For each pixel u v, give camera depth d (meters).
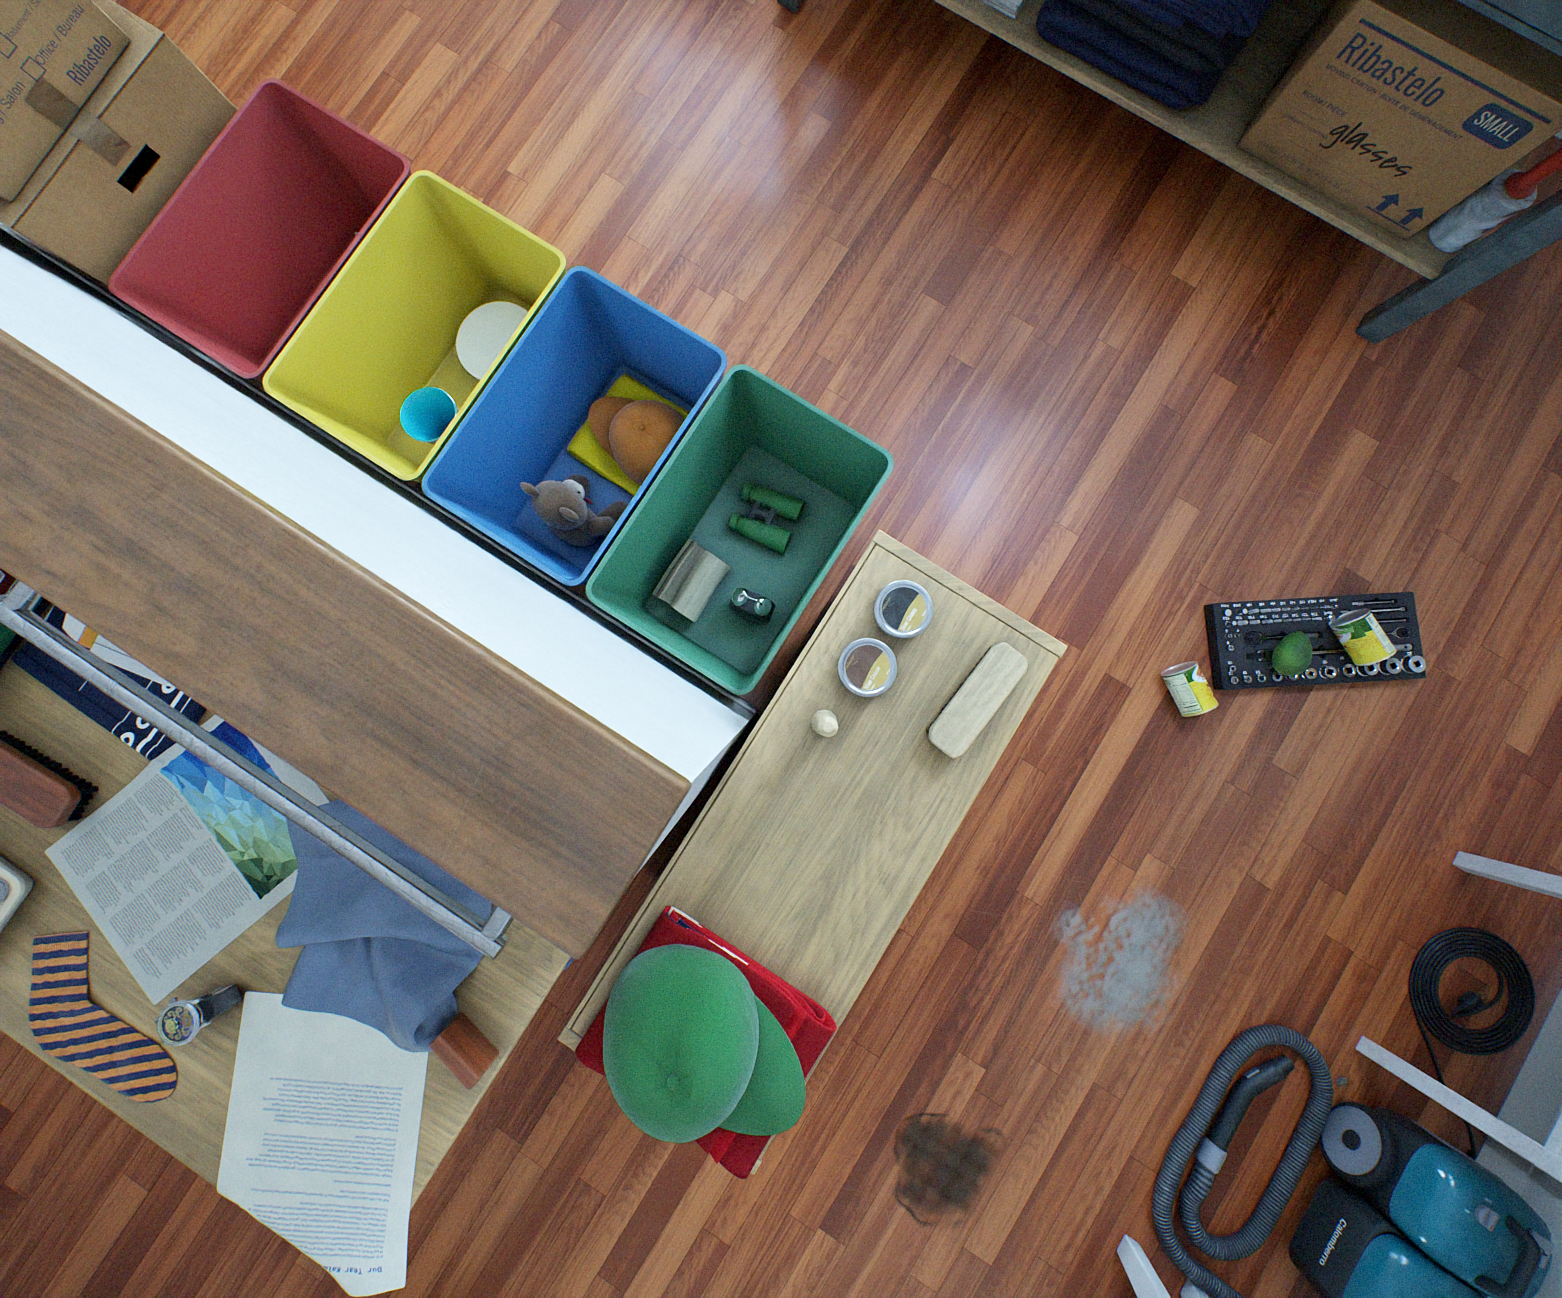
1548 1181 1.289
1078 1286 1.377
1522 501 1.531
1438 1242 1.178
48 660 0.741
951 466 1.546
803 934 0.833
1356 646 1.415
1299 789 1.472
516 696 0.406
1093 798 1.472
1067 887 1.454
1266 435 1.550
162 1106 0.704
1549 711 1.485
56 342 0.596
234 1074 0.706
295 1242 0.689
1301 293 1.583
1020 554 1.526
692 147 1.627
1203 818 1.467
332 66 1.653
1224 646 1.468
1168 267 1.591
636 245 1.603
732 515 1.491
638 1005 0.724
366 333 1.358
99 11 1.100
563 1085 1.420
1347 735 1.482
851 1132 1.408
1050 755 1.482
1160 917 1.447
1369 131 1.251
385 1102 0.703
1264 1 1.190
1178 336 1.574
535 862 0.396
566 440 1.544
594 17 1.662
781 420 1.339
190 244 1.325
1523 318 1.574
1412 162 1.256
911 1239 1.387
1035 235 1.600
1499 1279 1.166
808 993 0.826
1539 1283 1.170
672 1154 1.406
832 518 1.532
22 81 1.064
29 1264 1.392
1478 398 1.555
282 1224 0.690
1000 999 1.432
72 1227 1.398
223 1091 0.705
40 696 0.747
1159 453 1.547
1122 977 1.435
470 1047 0.681
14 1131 1.417
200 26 1.666
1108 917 1.447
